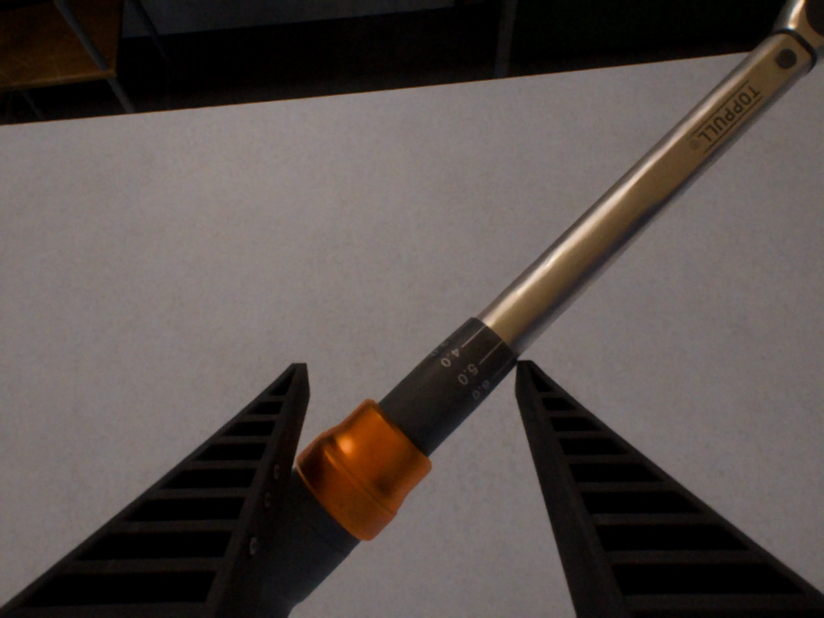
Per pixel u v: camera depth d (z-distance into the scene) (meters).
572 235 0.151
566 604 0.307
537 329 0.146
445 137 0.487
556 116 0.497
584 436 0.119
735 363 0.376
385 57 1.845
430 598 0.310
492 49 1.854
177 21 1.893
